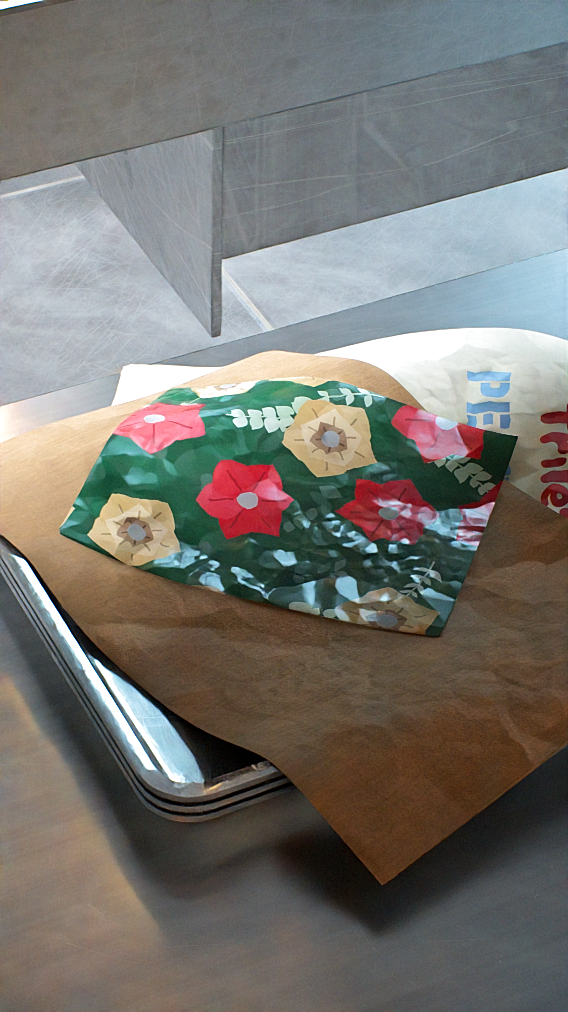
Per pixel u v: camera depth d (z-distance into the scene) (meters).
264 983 1.142
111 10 0.643
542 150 0.904
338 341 1.527
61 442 1.386
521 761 1.205
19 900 1.177
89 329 1.866
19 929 1.163
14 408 1.468
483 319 1.548
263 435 1.393
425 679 1.249
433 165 0.884
